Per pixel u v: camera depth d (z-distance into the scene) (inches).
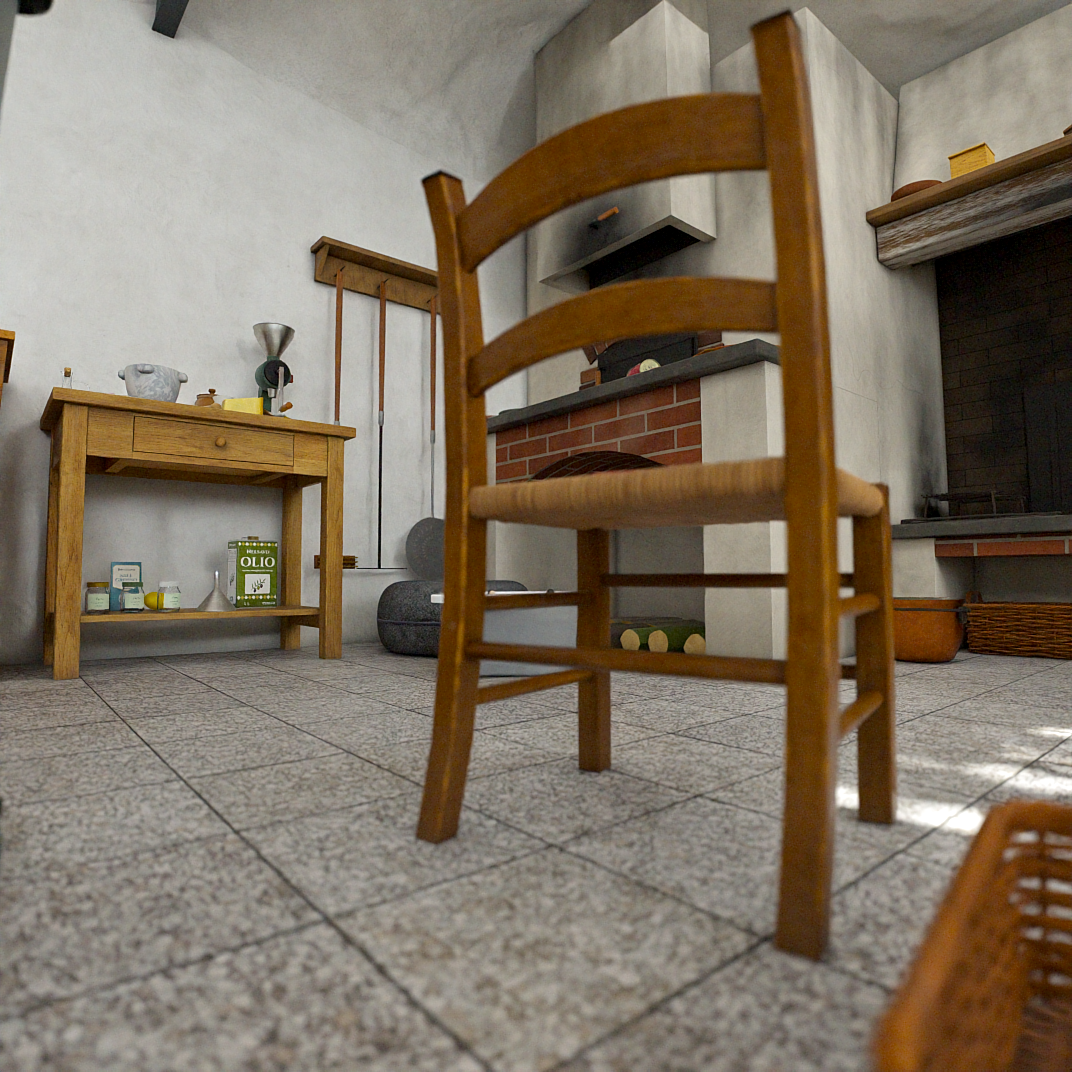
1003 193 90.06
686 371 86.68
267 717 53.73
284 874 25.25
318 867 25.92
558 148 26.55
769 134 22.32
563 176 26.62
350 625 113.14
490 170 136.17
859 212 100.60
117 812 31.62
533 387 138.20
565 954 19.87
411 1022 16.75
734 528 83.61
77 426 73.91
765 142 22.48
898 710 54.95
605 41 109.59
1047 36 96.40
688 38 103.41
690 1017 16.86
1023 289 108.82
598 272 124.76
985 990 12.87
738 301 23.47
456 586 30.45
